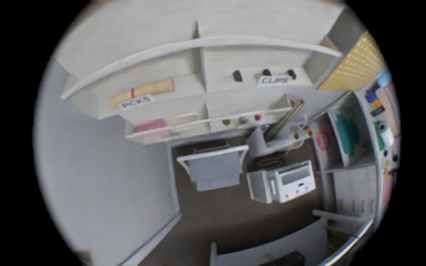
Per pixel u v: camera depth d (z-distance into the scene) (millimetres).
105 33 92
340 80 266
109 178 416
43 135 131
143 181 700
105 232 283
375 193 451
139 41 127
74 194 216
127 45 125
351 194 742
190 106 319
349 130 976
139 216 546
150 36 126
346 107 1061
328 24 112
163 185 996
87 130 334
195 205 1230
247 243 1107
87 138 330
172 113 333
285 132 1031
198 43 111
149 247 491
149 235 562
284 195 800
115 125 522
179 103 296
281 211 1205
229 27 139
